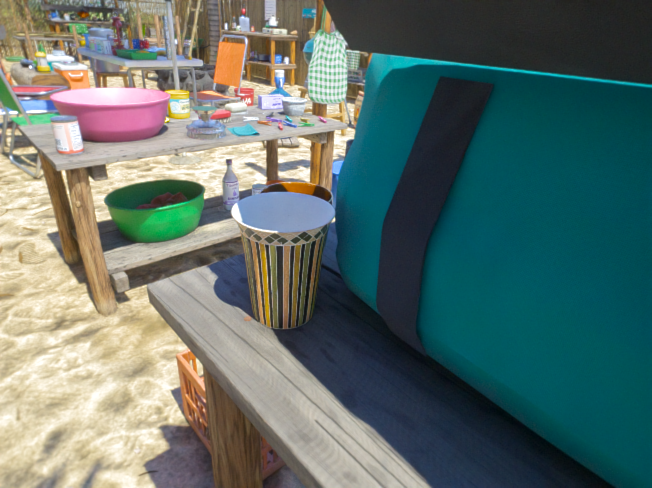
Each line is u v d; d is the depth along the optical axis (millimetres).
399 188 303
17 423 1169
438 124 285
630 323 202
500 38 239
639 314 200
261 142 4016
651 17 176
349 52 5908
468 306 279
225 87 5573
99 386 1299
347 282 412
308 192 489
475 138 269
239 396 330
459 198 277
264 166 3352
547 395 254
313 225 404
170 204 1849
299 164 3459
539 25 216
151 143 1541
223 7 9535
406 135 309
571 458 289
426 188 287
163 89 5373
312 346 376
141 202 1968
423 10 261
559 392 247
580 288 219
